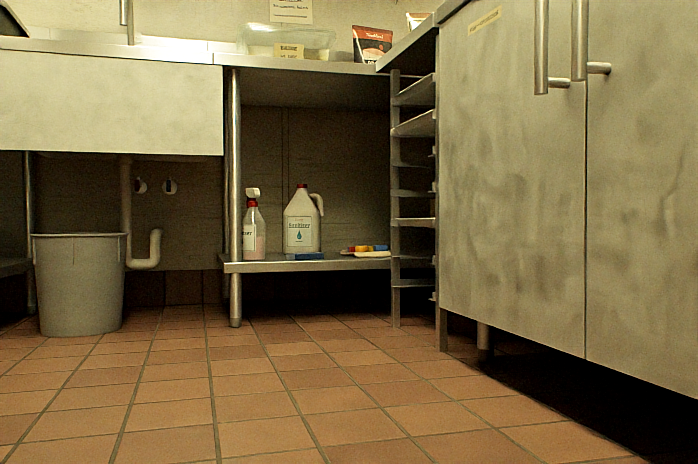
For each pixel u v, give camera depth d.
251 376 1.318
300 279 2.558
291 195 2.542
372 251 2.253
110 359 1.489
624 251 0.841
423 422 1.017
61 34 2.274
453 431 0.974
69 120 1.728
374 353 1.538
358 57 2.422
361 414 1.059
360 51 2.421
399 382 1.265
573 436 0.953
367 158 2.631
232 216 1.897
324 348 1.600
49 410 1.095
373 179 2.641
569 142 0.961
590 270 0.913
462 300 1.347
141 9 2.365
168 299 2.411
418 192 1.919
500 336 1.757
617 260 0.855
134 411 1.084
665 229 0.769
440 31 1.455
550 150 1.012
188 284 2.431
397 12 2.657
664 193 0.770
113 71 1.758
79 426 1.009
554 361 1.450
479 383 1.257
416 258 2.067
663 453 0.887
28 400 1.157
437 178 1.550
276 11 2.506
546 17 0.941
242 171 2.483
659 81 0.778
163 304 2.406
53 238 1.746
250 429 0.987
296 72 1.931
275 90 2.198
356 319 2.060
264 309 2.298
